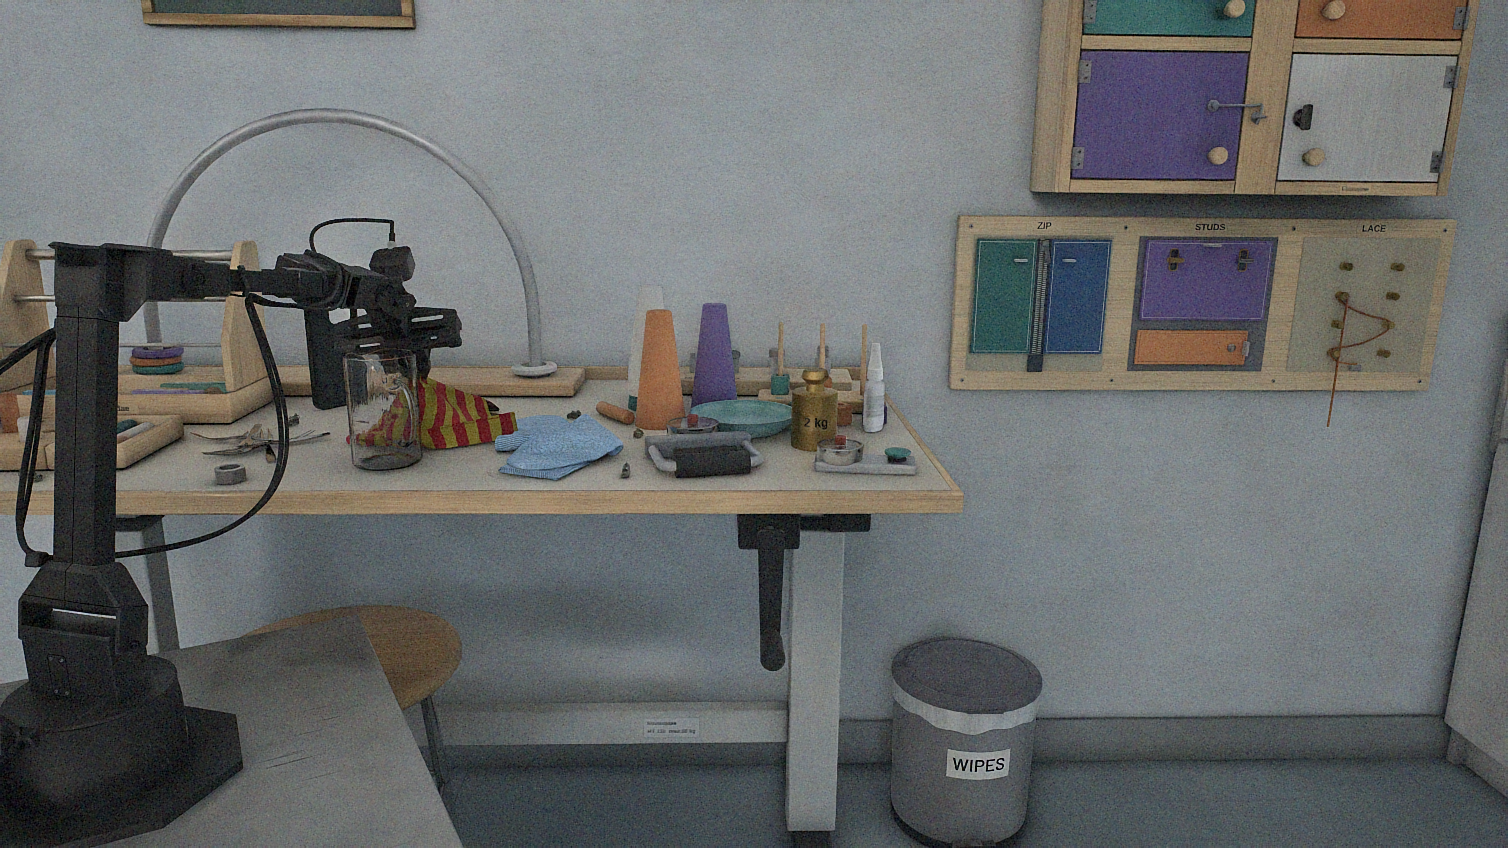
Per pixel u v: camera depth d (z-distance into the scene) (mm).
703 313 1430
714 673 1876
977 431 1781
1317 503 1835
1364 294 1722
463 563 1808
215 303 1684
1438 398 1794
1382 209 1711
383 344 1226
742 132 1646
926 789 1654
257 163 1633
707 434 1235
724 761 1907
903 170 1669
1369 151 1539
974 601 1858
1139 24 1484
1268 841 1703
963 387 1740
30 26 1573
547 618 1839
